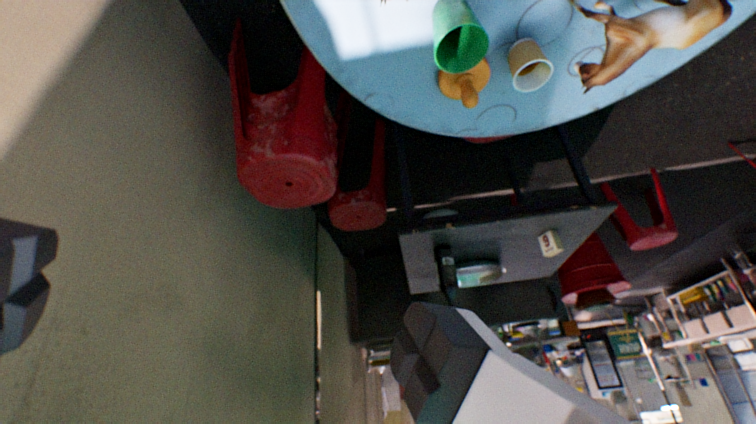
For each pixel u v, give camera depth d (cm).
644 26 43.7
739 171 247.9
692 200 283.1
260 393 131.0
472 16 44.4
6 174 57.0
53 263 63.5
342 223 167.1
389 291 284.2
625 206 281.5
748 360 498.7
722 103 182.4
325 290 240.8
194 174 105.7
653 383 1032.3
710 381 577.4
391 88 61.8
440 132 73.3
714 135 206.8
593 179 239.2
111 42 82.9
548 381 5.8
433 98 64.8
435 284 170.6
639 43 43.7
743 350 505.2
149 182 88.7
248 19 121.1
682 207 293.4
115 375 71.3
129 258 79.3
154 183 90.2
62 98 68.9
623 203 276.3
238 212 133.0
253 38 127.4
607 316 761.8
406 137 183.6
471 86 57.1
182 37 110.6
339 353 248.6
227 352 110.7
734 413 540.2
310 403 176.8
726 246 398.4
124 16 88.1
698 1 42.7
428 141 188.0
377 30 51.9
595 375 848.5
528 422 5.7
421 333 7.0
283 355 154.5
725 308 503.1
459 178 222.8
